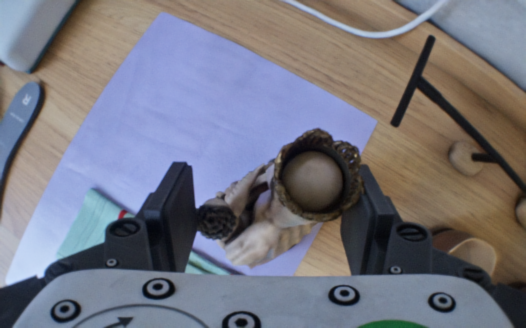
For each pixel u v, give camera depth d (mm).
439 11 345
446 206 375
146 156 378
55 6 359
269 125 384
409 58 397
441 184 378
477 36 341
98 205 361
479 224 372
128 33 400
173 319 59
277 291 67
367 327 56
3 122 378
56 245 365
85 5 407
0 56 328
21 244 366
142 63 393
